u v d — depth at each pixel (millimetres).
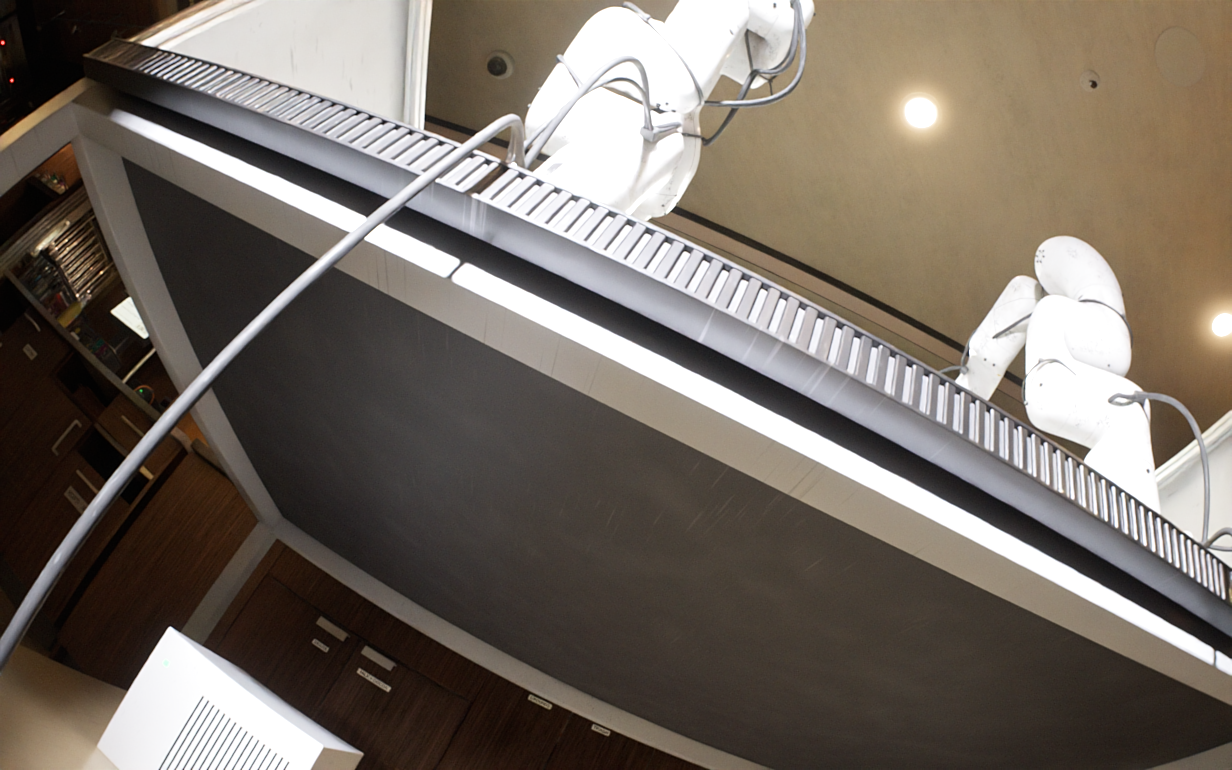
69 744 439
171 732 569
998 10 1445
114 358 2069
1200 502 836
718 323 337
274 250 498
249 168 376
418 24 947
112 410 1612
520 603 914
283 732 627
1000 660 506
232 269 558
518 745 1294
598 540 631
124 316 2257
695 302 333
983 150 1820
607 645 897
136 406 1651
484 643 1251
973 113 1745
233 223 496
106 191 504
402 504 812
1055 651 459
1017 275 2085
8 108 2611
